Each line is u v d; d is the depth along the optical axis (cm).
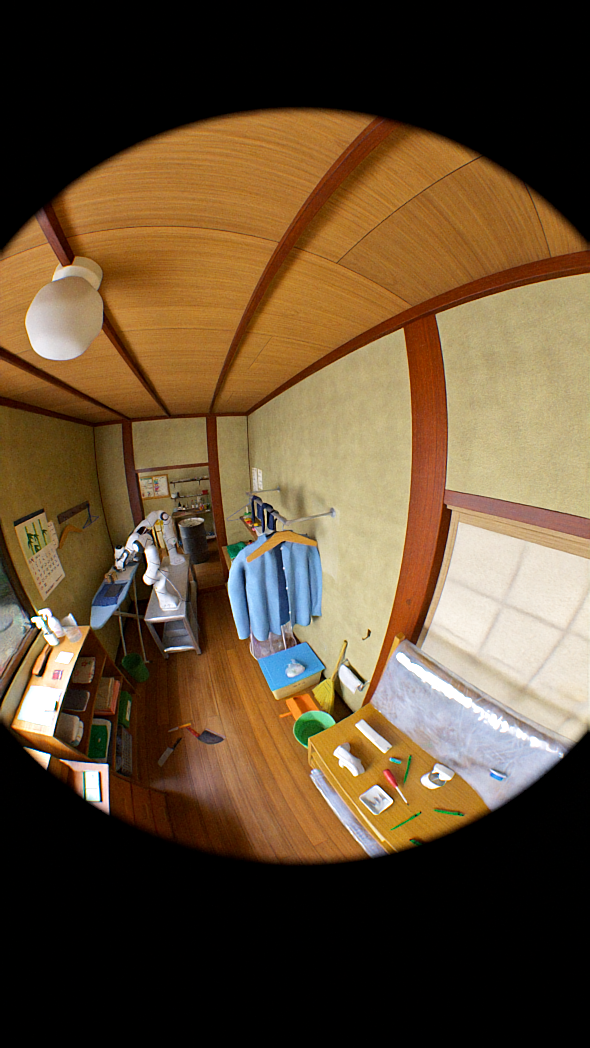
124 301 34.7
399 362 61.7
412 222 18.4
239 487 264.5
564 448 23.7
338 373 92.0
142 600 220.2
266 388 152.2
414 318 49.3
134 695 93.6
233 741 80.9
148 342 60.7
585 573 19.2
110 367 70.0
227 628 200.4
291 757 71.9
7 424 50.4
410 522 66.6
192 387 129.0
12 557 50.1
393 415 68.8
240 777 54.3
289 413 144.8
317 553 127.6
